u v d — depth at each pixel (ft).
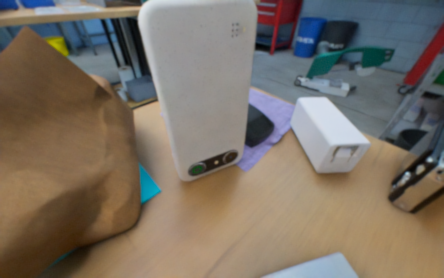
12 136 0.314
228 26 0.363
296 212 0.539
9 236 0.280
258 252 0.458
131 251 0.457
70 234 0.401
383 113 6.230
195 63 0.378
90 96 0.442
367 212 0.543
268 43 10.853
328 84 7.286
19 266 0.298
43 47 0.355
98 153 0.418
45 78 0.361
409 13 7.972
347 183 0.618
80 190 0.367
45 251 0.334
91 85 0.445
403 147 3.717
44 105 0.362
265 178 0.630
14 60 0.321
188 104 0.430
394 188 0.569
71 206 0.353
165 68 0.358
